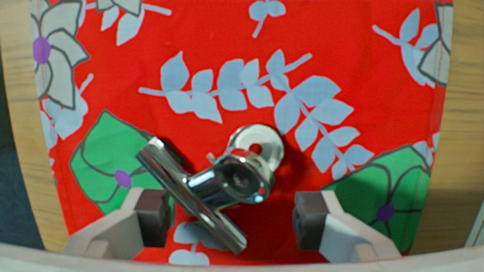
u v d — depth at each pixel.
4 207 1.329
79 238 0.080
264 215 0.162
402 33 0.126
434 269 0.063
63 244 0.185
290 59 0.135
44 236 0.185
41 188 0.171
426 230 0.159
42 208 0.177
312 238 0.105
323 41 0.131
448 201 0.152
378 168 0.148
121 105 0.148
